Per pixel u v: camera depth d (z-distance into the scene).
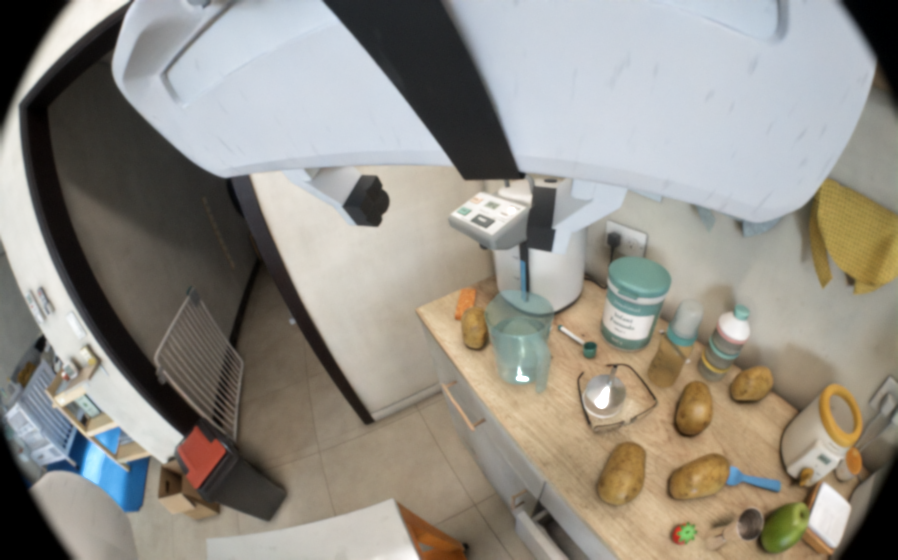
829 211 0.147
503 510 0.902
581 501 0.302
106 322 0.566
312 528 0.300
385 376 1.287
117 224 0.842
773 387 0.312
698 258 0.450
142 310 0.972
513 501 0.492
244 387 1.645
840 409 0.124
